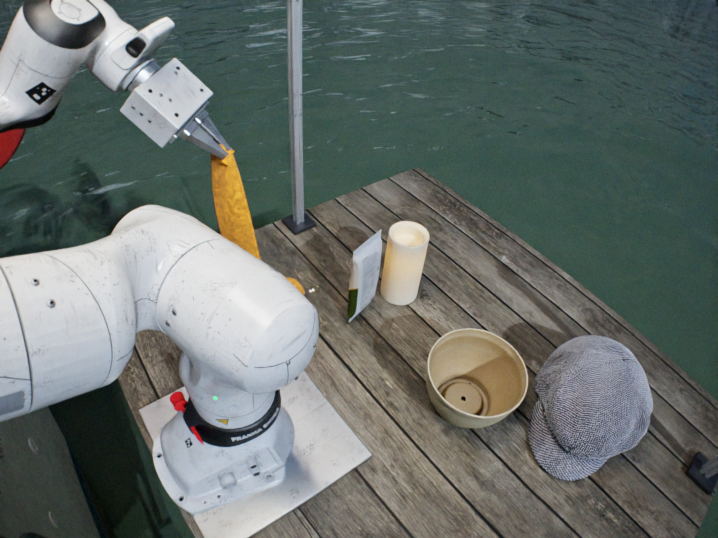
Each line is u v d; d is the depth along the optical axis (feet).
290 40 2.349
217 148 1.994
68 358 0.804
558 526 1.879
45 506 2.658
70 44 1.323
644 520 1.868
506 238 3.435
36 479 2.764
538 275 3.157
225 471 1.800
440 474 2.080
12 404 0.713
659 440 2.211
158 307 1.200
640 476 2.053
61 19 1.265
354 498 1.971
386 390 2.411
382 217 3.500
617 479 2.048
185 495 1.848
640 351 2.695
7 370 0.682
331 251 3.178
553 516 1.918
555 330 2.791
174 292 1.166
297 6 2.201
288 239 3.239
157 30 1.563
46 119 1.593
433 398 2.102
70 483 3.462
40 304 0.761
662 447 2.176
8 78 1.333
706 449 2.151
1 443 2.493
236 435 1.694
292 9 2.185
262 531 1.820
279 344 1.108
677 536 1.793
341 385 2.415
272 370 1.121
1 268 0.753
